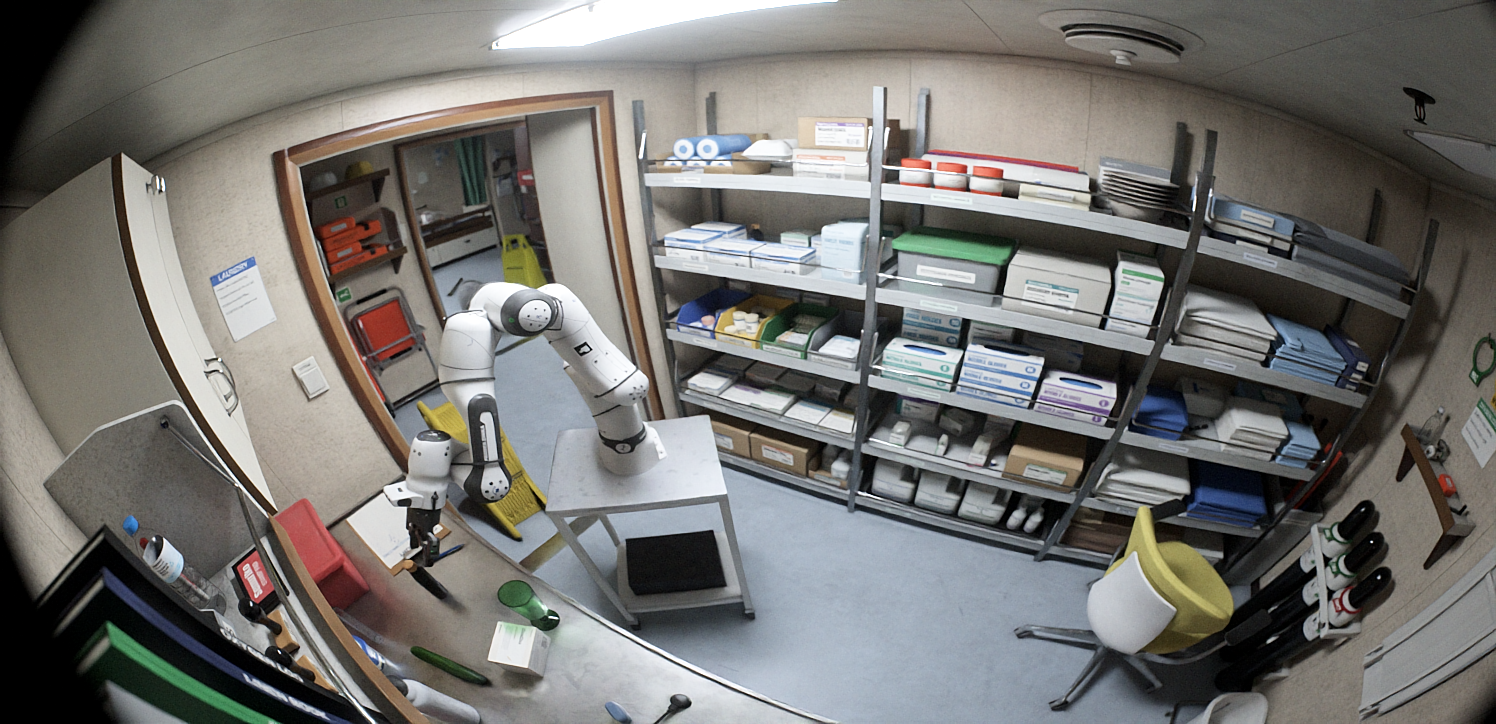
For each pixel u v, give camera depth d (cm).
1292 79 52.9
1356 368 87.9
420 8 40.9
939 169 130.5
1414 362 79.6
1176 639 92.7
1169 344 125.2
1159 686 105.8
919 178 134.1
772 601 175.7
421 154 569.5
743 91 181.1
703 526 213.8
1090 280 125.4
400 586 81.7
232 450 38.6
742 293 223.8
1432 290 69.2
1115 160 123.3
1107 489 156.1
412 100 94.3
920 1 72.8
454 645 70.4
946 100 150.7
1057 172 128.9
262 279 74.4
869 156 131.1
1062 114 135.3
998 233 169.8
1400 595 43.2
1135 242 146.7
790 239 190.8
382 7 34.1
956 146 159.0
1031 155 148.6
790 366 188.9
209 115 34.5
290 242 79.3
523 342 381.7
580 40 93.3
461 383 79.5
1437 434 57.9
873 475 229.6
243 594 23.8
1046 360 169.1
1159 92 113.8
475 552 96.6
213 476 27.5
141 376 21.5
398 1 34.5
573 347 100.7
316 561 66.8
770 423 211.8
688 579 154.1
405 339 273.0
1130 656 120.8
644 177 171.6
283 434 85.9
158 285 27.4
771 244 180.6
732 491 235.4
